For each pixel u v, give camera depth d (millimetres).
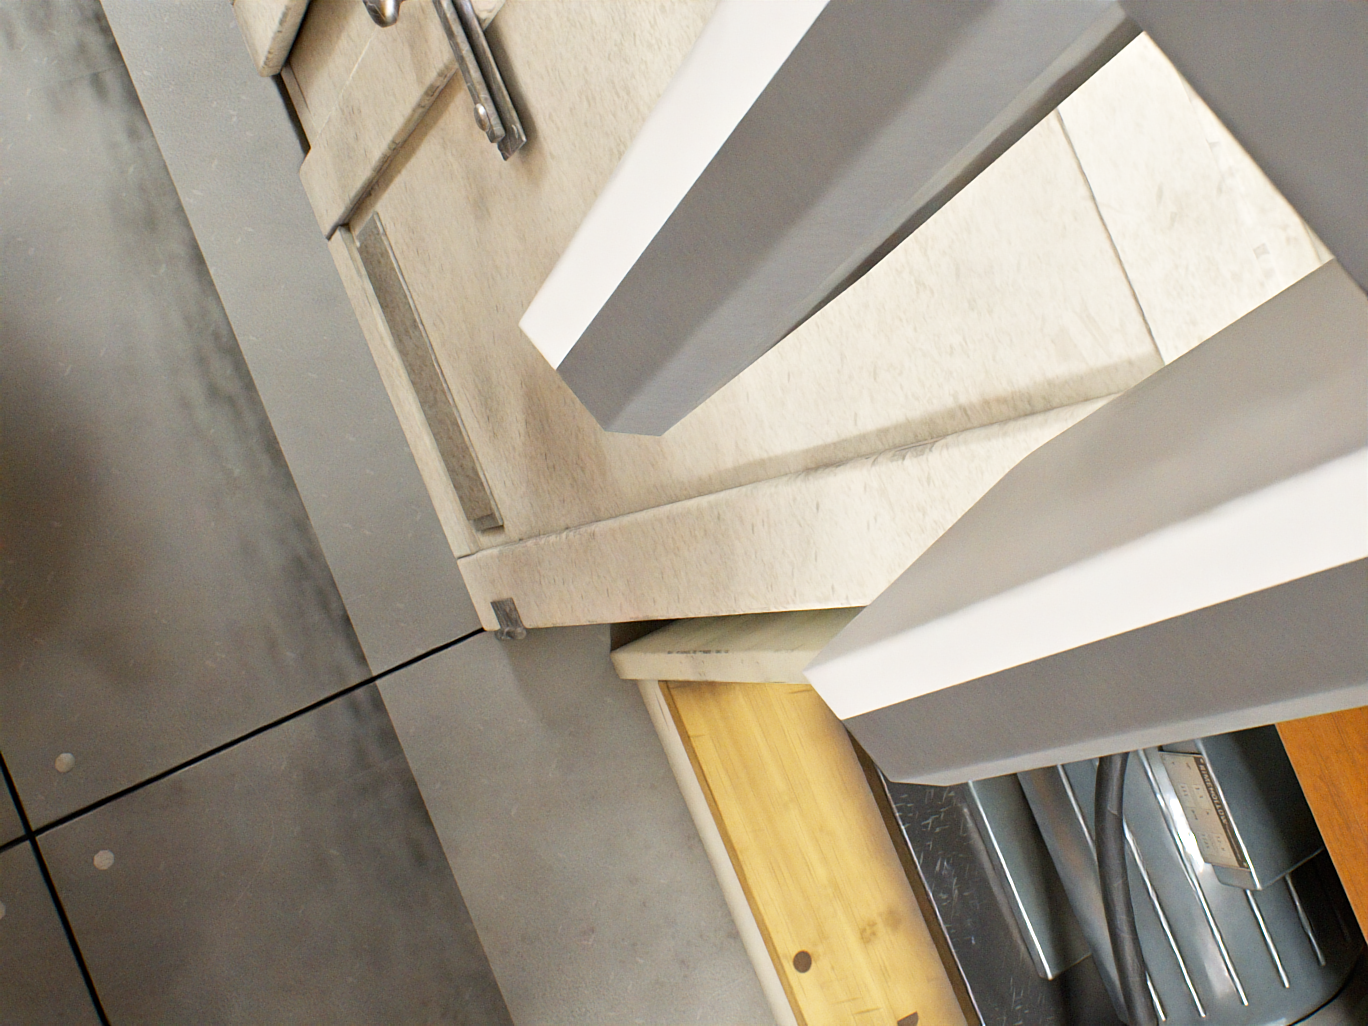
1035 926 1159
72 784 1076
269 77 1208
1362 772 491
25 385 1109
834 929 1146
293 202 1198
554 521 914
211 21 1199
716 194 67
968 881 1162
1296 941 1045
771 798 1146
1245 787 1010
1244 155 373
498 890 1164
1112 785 873
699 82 63
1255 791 1012
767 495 642
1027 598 68
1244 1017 1040
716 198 67
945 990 1168
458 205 869
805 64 58
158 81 1178
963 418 513
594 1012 1173
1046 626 68
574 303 83
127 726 1095
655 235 73
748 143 63
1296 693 58
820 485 600
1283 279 371
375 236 1011
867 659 82
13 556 1088
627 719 1220
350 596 1163
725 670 1027
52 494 1103
